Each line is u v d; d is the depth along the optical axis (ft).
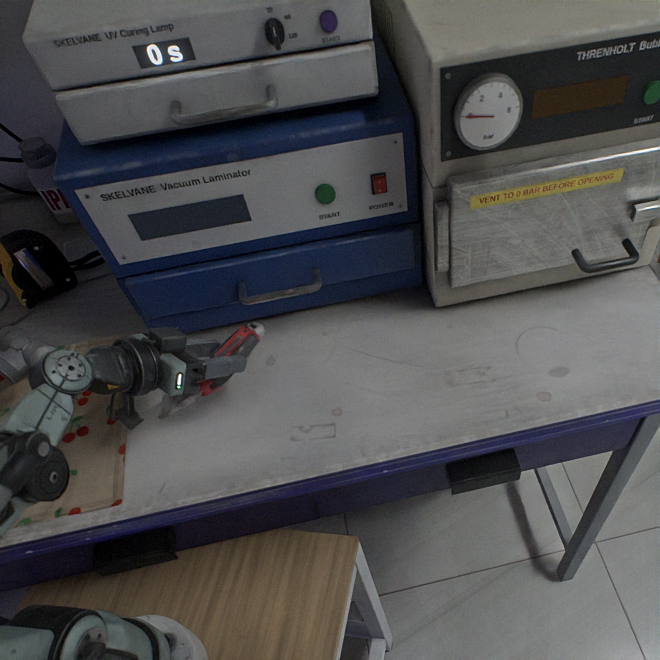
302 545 2.572
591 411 2.121
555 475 4.946
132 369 1.784
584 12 1.687
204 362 1.963
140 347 1.795
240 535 2.561
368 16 1.693
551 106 1.782
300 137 1.835
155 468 2.076
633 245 2.210
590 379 2.200
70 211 2.800
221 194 1.926
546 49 1.643
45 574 2.445
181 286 2.147
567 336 2.320
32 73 2.606
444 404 2.168
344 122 1.852
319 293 2.382
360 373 2.267
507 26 1.662
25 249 2.364
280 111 1.856
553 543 4.619
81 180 1.788
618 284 2.463
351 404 2.188
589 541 3.752
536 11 1.704
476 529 4.714
